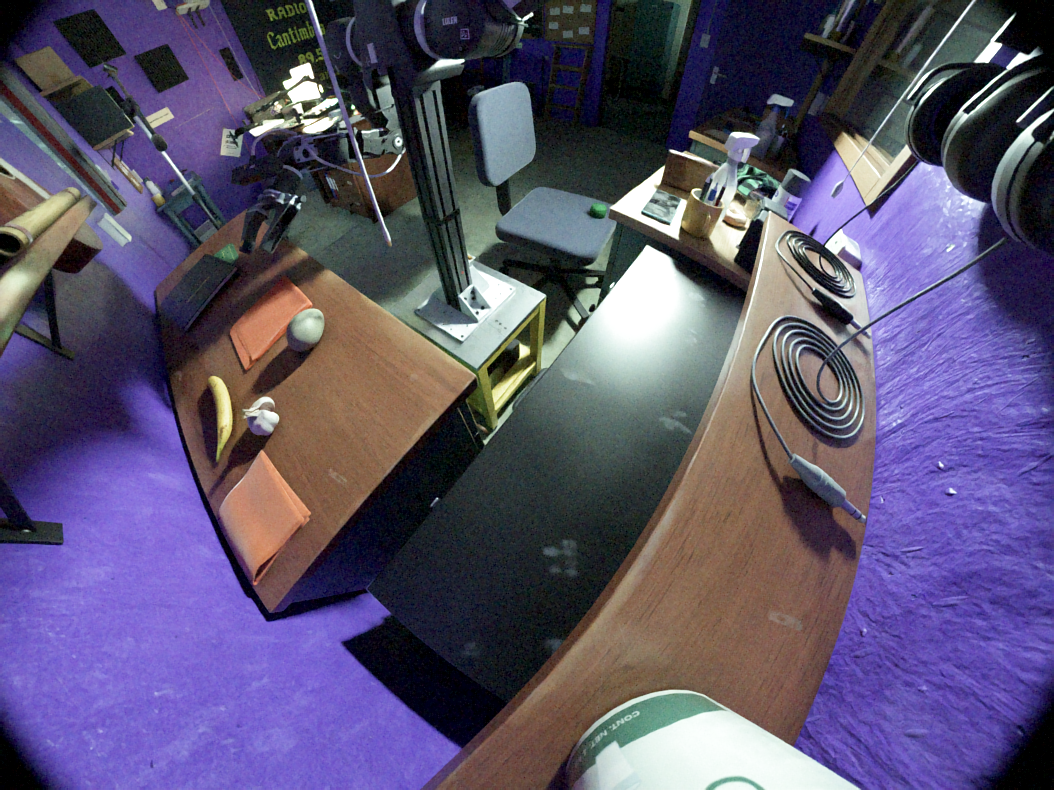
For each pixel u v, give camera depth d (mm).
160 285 620
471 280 826
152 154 1340
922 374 127
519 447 427
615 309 537
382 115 451
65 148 369
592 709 100
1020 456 53
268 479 341
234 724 126
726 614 117
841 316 203
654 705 88
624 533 369
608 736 79
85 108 588
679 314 533
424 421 388
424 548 365
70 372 204
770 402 172
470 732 318
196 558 243
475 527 378
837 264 252
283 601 279
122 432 249
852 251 265
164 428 353
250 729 132
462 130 2892
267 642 235
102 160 759
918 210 163
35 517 99
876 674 67
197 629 172
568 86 2515
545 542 368
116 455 219
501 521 382
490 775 83
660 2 2369
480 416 1253
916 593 73
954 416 92
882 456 141
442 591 339
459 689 429
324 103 1720
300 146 359
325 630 344
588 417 445
